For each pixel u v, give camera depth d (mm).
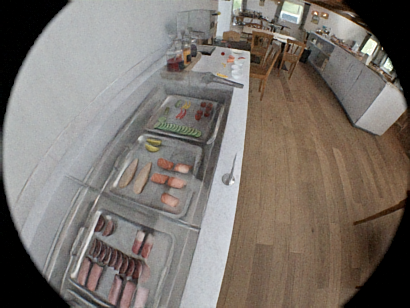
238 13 4150
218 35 4817
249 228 1159
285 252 1028
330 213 1212
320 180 1442
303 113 2158
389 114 1531
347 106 2210
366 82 1663
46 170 389
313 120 2073
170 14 937
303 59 3774
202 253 322
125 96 695
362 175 1485
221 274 293
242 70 920
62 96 415
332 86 2725
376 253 873
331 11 4253
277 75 2905
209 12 796
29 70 249
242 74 880
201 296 260
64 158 457
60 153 448
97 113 609
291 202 1296
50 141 407
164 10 841
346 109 2239
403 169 1562
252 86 2534
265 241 1091
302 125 1974
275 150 1667
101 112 618
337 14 4221
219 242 339
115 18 503
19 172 286
